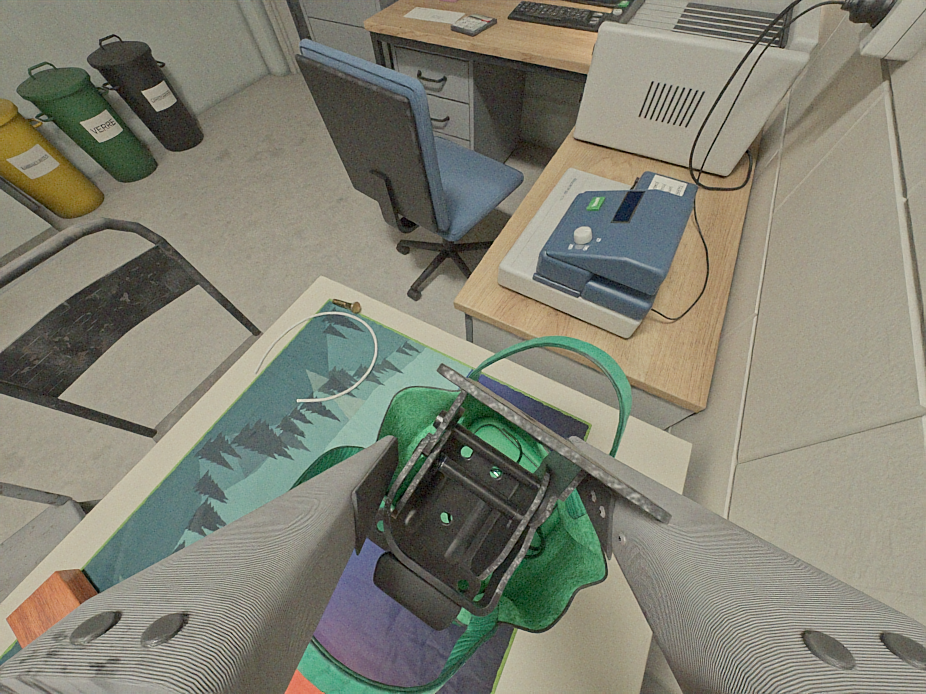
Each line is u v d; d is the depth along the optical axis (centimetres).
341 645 37.4
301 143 221.7
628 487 6.4
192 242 177.5
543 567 35.8
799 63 59.5
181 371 139.2
